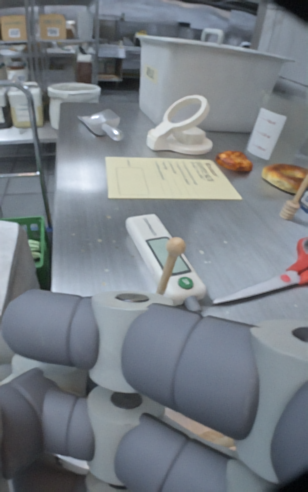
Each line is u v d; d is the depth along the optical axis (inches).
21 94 71.62
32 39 75.33
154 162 19.07
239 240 13.10
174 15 181.50
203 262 11.77
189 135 20.41
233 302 10.20
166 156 20.24
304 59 21.75
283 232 13.85
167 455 1.98
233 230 13.68
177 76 20.92
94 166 18.22
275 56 20.19
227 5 175.90
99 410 2.50
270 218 14.77
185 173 18.05
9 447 2.12
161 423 2.29
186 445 2.03
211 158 20.57
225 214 14.75
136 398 2.71
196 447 1.98
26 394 2.62
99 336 2.39
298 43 21.79
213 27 190.75
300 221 14.79
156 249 11.06
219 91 22.46
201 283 9.87
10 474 2.12
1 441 2.11
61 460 3.10
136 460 2.07
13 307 2.65
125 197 15.28
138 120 26.82
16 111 74.81
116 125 22.58
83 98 69.98
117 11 175.00
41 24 68.99
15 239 25.49
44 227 44.81
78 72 78.81
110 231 13.02
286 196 16.89
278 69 21.49
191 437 2.25
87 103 31.08
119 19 179.56
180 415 7.09
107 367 2.33
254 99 23.53
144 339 2.05
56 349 2.42
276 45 24.82
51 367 3.17
